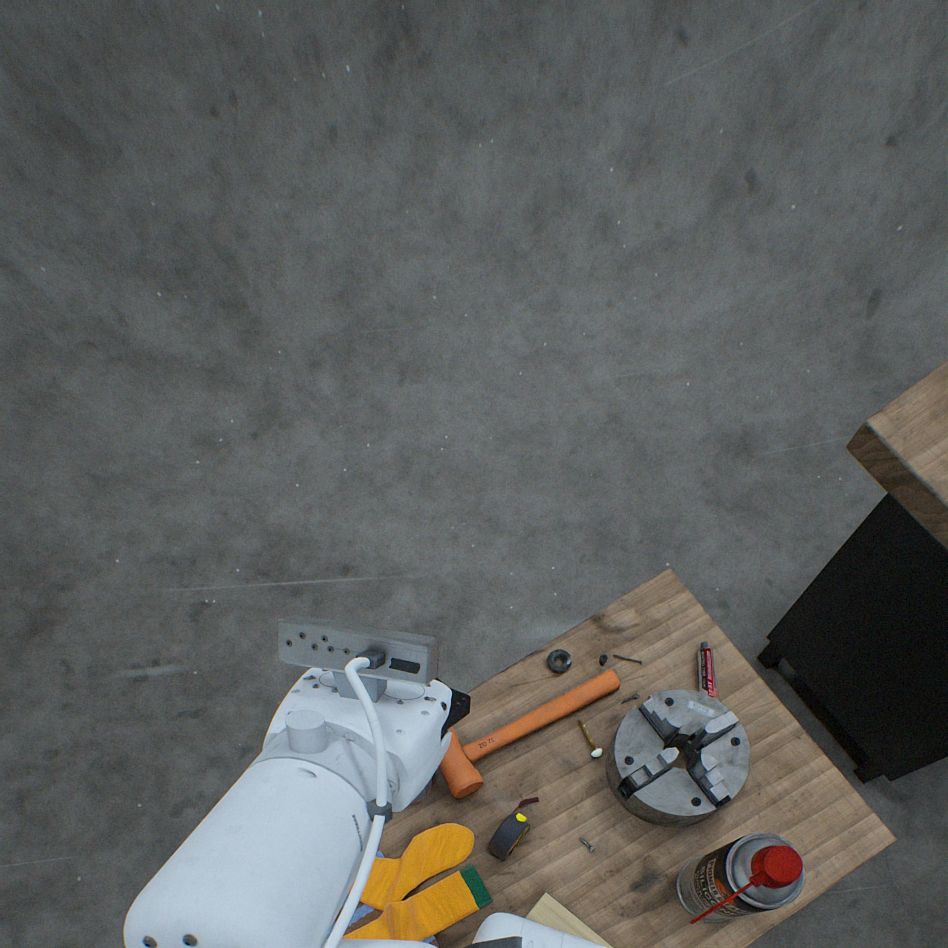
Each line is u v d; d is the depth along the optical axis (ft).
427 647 1.138
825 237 7.308
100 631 6.239
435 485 6.681
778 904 2.395
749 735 3.240
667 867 3.071
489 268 7.310
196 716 6.037
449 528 6.559
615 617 3.397
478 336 7.130
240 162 7.421
